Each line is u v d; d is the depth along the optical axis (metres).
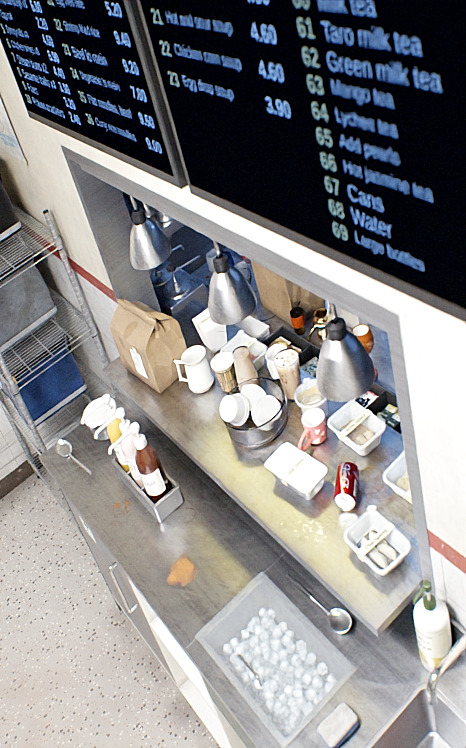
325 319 3.038
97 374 4.055
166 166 1.923
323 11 1.177
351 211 1.367
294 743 1.951
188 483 2.717
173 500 2.623
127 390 2.941
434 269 1.254
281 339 3.064
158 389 2.855
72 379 3.824
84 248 3.117
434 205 1.181
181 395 2.824
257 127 1.489
